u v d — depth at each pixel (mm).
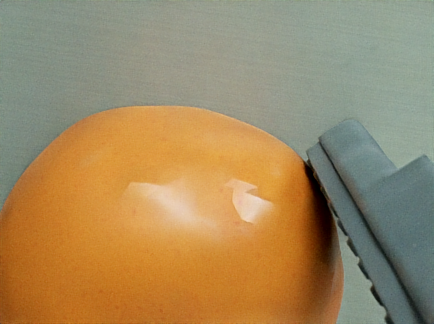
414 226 122
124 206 159
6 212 175
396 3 193
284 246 164
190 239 158
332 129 176
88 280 160
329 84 199
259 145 173
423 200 127
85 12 193
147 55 196
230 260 160
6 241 171
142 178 160
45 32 194
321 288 171
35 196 168
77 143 169
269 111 201
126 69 197
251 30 194
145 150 165
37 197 168
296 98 200
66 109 200
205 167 163
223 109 200
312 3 192
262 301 163
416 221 122
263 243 162
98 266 159
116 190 160
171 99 200
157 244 158
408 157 205
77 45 195
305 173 176
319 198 175
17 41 195
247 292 162
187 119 172
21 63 196
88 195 161
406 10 193
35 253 164
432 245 115
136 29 194
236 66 197
